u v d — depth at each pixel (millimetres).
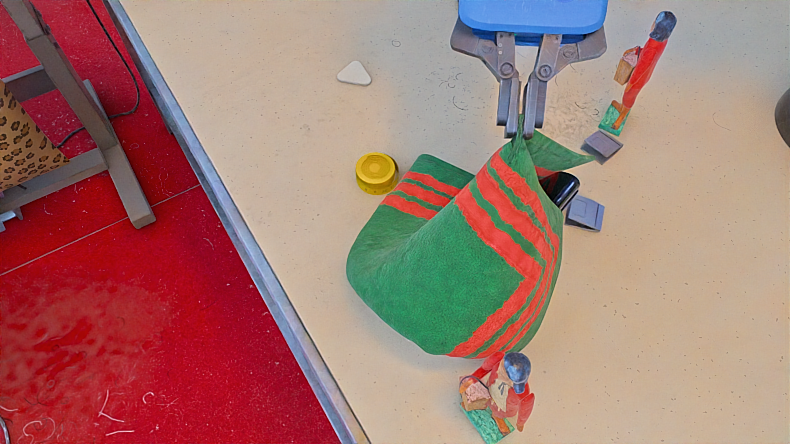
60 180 1466
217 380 1279
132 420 1233
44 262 1430
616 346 531
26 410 1242
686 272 572
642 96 696
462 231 435
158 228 1484
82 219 1497
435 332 459
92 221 1494
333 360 522
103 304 1373
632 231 596
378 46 739
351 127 667
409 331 466
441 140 658
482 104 687
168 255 1443
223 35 747
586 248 585
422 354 525
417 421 494
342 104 686
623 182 629
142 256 1441
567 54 394
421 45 740
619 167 639
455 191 604
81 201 1526
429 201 594
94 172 1505
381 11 774
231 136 659
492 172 414
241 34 748
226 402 1254
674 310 550
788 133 652
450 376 515
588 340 534
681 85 706
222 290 1394
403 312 468
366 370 517
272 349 1318
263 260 576
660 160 645
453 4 783
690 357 526
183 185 1556
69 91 1370
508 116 396
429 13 773
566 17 382
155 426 1227
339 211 606
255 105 684
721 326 542
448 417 496
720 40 749
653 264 576
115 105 1705
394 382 512
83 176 1495
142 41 751
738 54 736
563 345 531
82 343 1322
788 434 491
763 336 537
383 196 617
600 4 380
